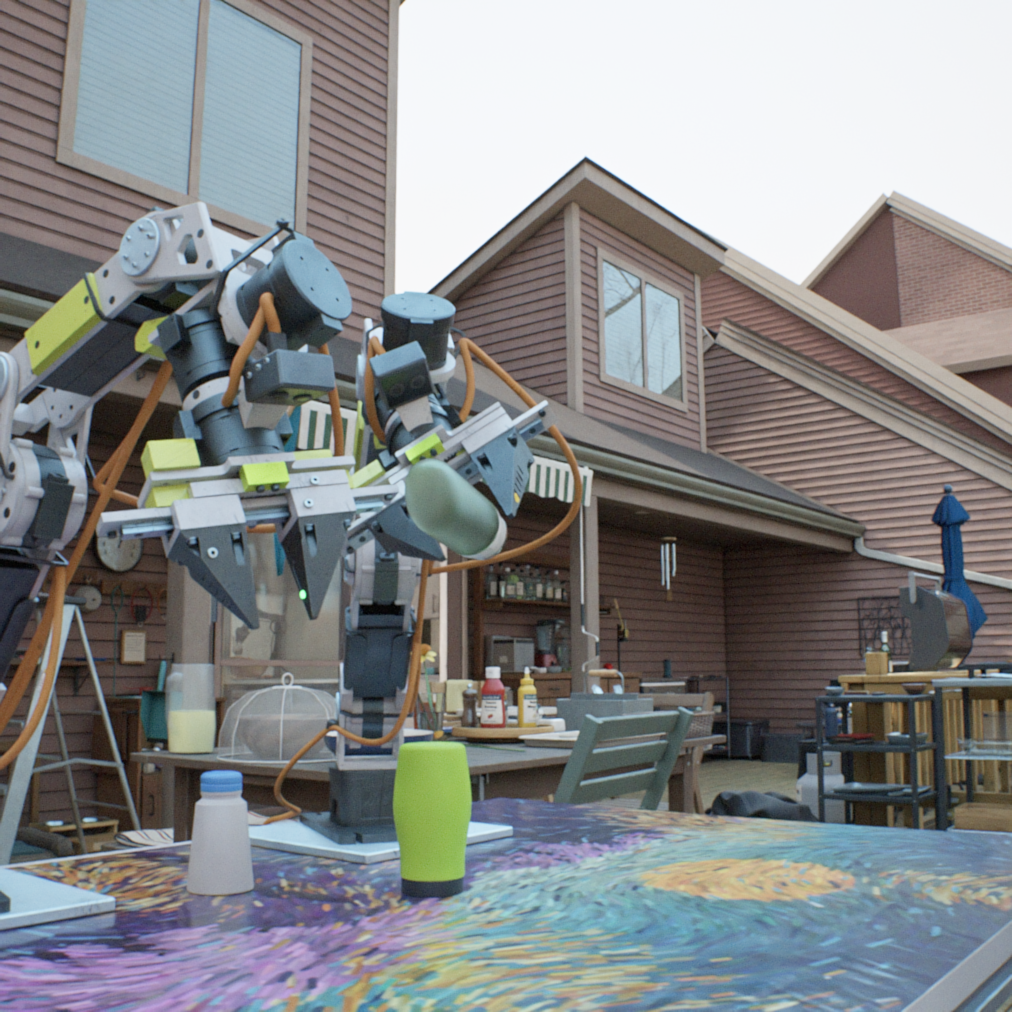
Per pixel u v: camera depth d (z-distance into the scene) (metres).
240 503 0.679
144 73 6.169
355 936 0.822
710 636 11.665
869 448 11.127
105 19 5.982
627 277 10.341
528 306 9.873
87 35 5.881
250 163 6.757
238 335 0.691
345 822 1.260
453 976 0.712
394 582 1.139
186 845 1.247
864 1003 0.635
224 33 6.671
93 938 0.803
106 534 0.656
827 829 1.336
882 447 11.039
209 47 6.567
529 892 0.985
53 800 5.674
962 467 10.506
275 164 6.923
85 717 5.878
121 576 6.138
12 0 5.529
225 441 0.692
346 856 1.149
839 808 5.904
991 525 10.276
